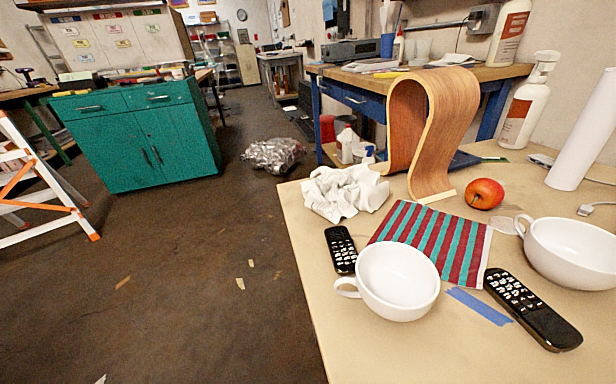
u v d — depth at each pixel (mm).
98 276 1358
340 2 1772
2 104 2646
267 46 5324
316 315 309
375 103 975
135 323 1090
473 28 1019
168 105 1811
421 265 310
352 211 468
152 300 1186
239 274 1268
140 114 1796
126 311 1148
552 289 307
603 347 249
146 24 1820
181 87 1771
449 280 330
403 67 1127
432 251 375
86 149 1827
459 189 513
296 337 968
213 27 6798
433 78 388
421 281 311
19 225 1817
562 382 229
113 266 1413
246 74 7260
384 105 912
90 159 1870
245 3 6698
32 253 1591
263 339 974
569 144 445
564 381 229
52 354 1009
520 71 862
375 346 272
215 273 1291
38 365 976
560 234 343
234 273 1278
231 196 1956
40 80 3250
